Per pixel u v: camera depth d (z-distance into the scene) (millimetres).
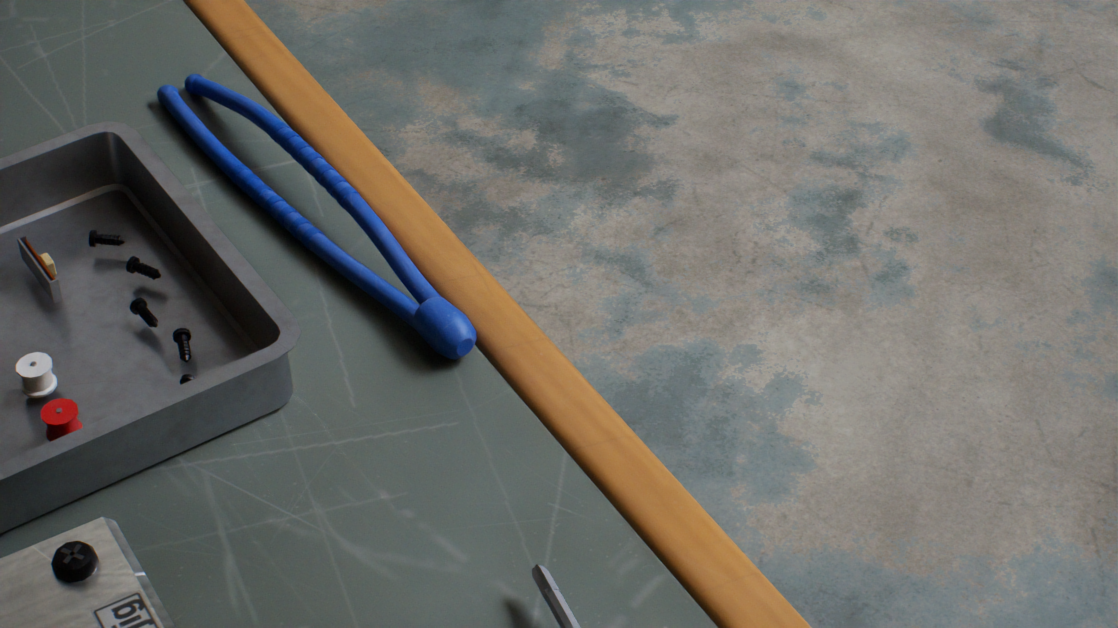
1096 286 1689
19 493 315
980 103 1920
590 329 1646
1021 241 1741
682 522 321
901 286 1690
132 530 320
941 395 1578
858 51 1996
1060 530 1456
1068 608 1393
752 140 1867
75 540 302
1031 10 2066
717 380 1594
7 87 428
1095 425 1548
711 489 1495
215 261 357
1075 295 1679
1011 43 2011
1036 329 1643
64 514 323
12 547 317
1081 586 1410
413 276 362
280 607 307
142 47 441
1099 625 1379
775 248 1733
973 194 1798
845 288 1688
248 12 452
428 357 355
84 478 323
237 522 322
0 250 379
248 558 315
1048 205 1784
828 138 1870
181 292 368
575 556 316
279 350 332
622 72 1964
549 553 316
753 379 1595
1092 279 1697
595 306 1670
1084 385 1586
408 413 343
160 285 370
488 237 1747
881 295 1680
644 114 1903
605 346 1629
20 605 291
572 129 1883
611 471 331
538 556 316
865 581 1418
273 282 372
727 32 2025
